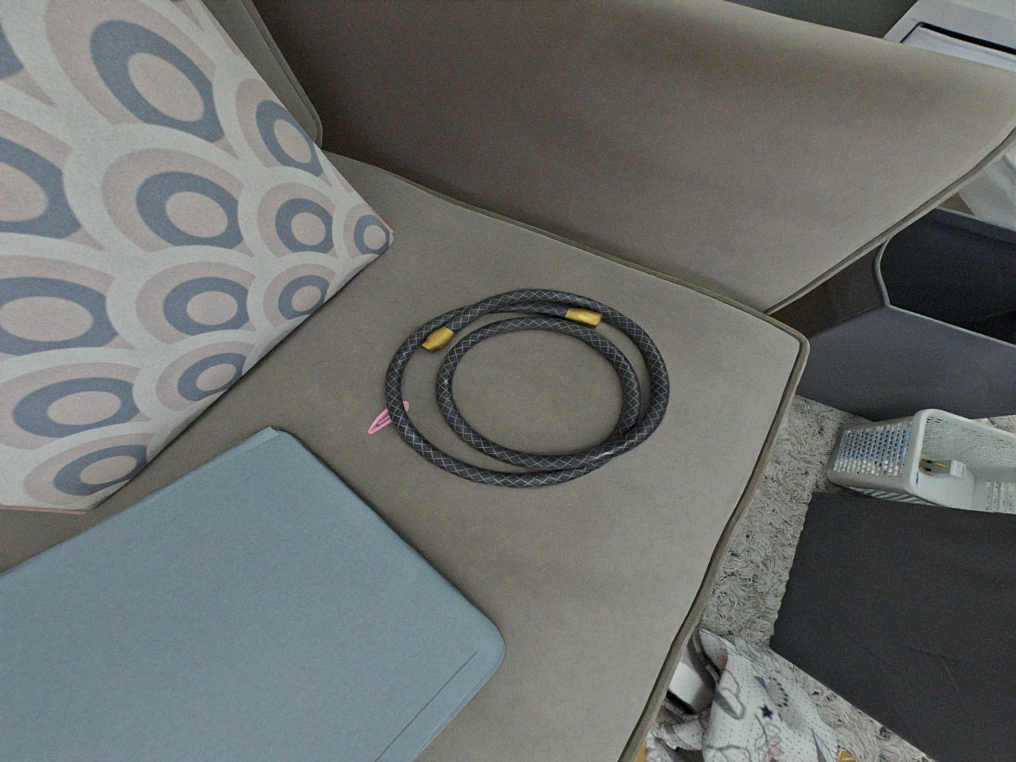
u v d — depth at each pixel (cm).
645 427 27.5
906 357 55.9
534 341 32.9
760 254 34.7
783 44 26.4
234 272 23.0
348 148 44.4
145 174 17.4
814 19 100.9
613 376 31.8
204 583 22.3
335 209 28.3
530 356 32.4
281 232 24.6
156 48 16.5
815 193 29.5
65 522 26.5
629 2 27.8
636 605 25.7
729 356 33.9
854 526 59.2
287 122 23.8
